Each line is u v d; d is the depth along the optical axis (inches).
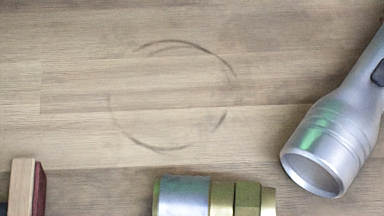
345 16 25.50
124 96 24.73
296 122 24.19
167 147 24.04
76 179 23.76
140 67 25.09
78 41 25.52
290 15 25.59
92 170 23.85
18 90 24.94
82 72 25.10
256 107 24.42
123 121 24.41
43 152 24.13
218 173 23.66
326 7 25.65
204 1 25.91
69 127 24.40
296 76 24.77
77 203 23.48
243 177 23.59
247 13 25.68
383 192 23.25
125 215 23.28
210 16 25.69
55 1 26.12
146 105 24.59
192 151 23.96
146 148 24.05
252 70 24.90
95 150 24.09
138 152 24.01
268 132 24.10
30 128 24.44
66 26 25.75
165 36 25.47
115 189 23.60
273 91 24.60
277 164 23.70
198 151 23.95
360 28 25.32
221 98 24.58
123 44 25.42
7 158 24.10
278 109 24.37
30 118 24.57
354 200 23.20
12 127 24.48
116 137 24.22
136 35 25.53
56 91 24.88
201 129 24.22
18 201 22.26
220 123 24.27
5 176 23.88
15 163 22.69
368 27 25.32
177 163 23.83
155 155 23.95
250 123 24.23
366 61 23.42
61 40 25.56
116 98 24.71
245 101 24.51
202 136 24.13
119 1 26.03
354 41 25.15
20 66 25.26
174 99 24.63
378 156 23.68
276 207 23.20
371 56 23.47
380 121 24.10
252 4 25.80
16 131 24.42
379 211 23.04
